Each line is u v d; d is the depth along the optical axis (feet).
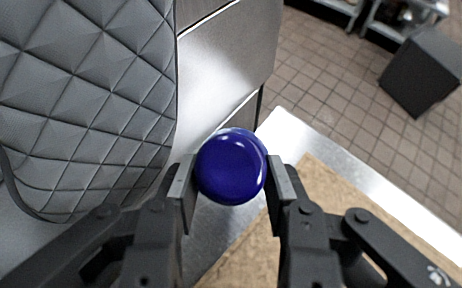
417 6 5.319
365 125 4.340
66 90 0.266
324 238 0.173
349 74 5.184
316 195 1.021
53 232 0.585
